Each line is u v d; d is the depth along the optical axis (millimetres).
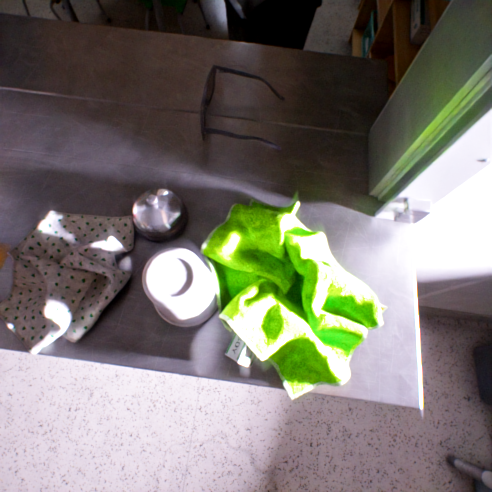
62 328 392
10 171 484
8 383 1214
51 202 468
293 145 514
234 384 1235
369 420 1206
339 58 582
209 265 383
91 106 529
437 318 1335
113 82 548
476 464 1167
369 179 492
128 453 1148
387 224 472
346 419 1205
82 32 586
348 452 1168
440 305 1150
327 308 391
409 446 1181
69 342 403
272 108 539
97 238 447
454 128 325
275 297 378
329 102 546
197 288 284
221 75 560
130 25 1874
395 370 403
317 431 1189
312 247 419
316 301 371
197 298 290
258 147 511
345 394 392
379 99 552
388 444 1181
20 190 473
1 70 550
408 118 387
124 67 560
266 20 1313
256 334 362
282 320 363
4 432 1159
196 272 288
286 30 1444
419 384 398
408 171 404
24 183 478
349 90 557
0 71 549
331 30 1907
